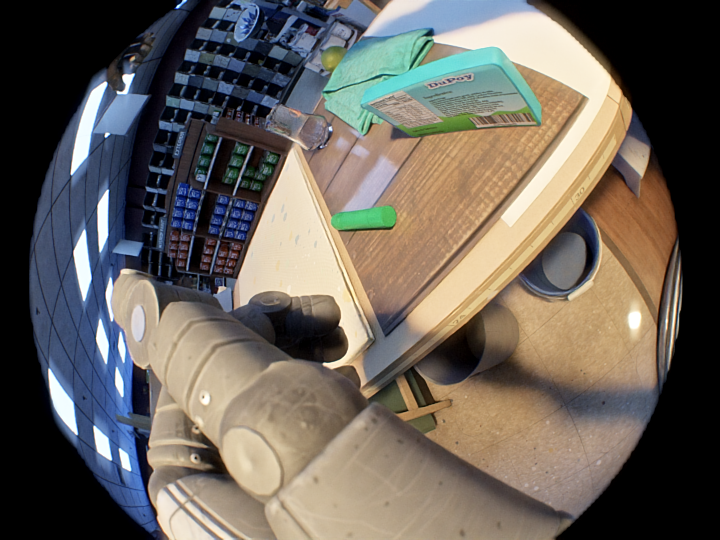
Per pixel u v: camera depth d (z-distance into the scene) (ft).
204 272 14.256
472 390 3.361
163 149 13.241
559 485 1.894
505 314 2.820
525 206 0.564
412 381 3.800
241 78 12.573
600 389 1.942
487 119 0.598
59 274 6.065
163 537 5.814
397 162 0.954
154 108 12.410
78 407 6.619
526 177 0.554
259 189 12.467
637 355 1.607
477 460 3.007
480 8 0.609
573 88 0.406
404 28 1.022
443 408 3.523
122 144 11.003
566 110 0.439
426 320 0.779
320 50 5.755
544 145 0.508
